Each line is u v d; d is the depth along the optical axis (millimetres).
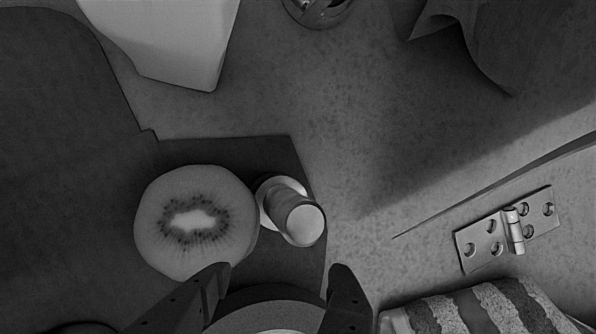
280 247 202
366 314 89
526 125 249
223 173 157
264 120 197
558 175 261
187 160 184
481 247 243
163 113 182
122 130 175
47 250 170
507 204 250
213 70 138
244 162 193
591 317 278
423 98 224
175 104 183
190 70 132
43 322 172
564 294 271
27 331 171
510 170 248
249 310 178
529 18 234
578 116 261
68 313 175
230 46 189
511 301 227
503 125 243
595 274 277
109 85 171
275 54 196
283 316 184
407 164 225
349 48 207
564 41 252
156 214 158
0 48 159
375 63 213
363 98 212
